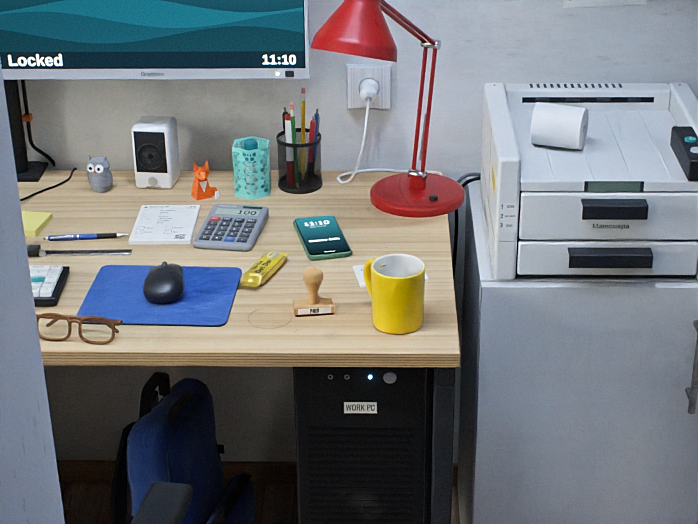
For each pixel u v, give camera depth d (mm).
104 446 2808
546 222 2052
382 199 2310
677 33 2365
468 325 2428
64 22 2232
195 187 2359
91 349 1890
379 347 1885
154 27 2231
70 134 2488
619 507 2284
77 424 2785
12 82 2384
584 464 2245
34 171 2468
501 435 2223
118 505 2425
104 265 2130
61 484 2838
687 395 2155
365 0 1996
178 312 1977
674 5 2342
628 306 2105
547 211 2043
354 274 2091
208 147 2492
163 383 2436
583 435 2219
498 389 2182
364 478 2069
